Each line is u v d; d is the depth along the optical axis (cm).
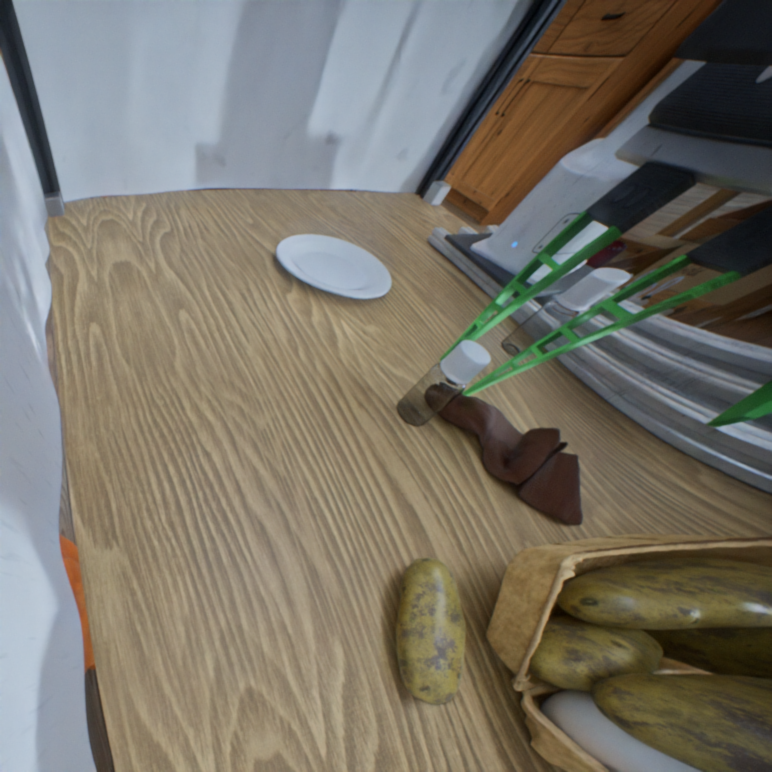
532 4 38.8
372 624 20.0
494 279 35.5
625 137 28.9
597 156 29.9
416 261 40.1
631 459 26.3
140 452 24.9
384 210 47.5
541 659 15.1
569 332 15.6
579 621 16.1
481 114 42.8
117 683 18.5
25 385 17.9
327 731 17.4
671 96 13.3
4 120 24.0
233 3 31.6
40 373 22.0
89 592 20.6
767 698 11.4
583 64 188.5
